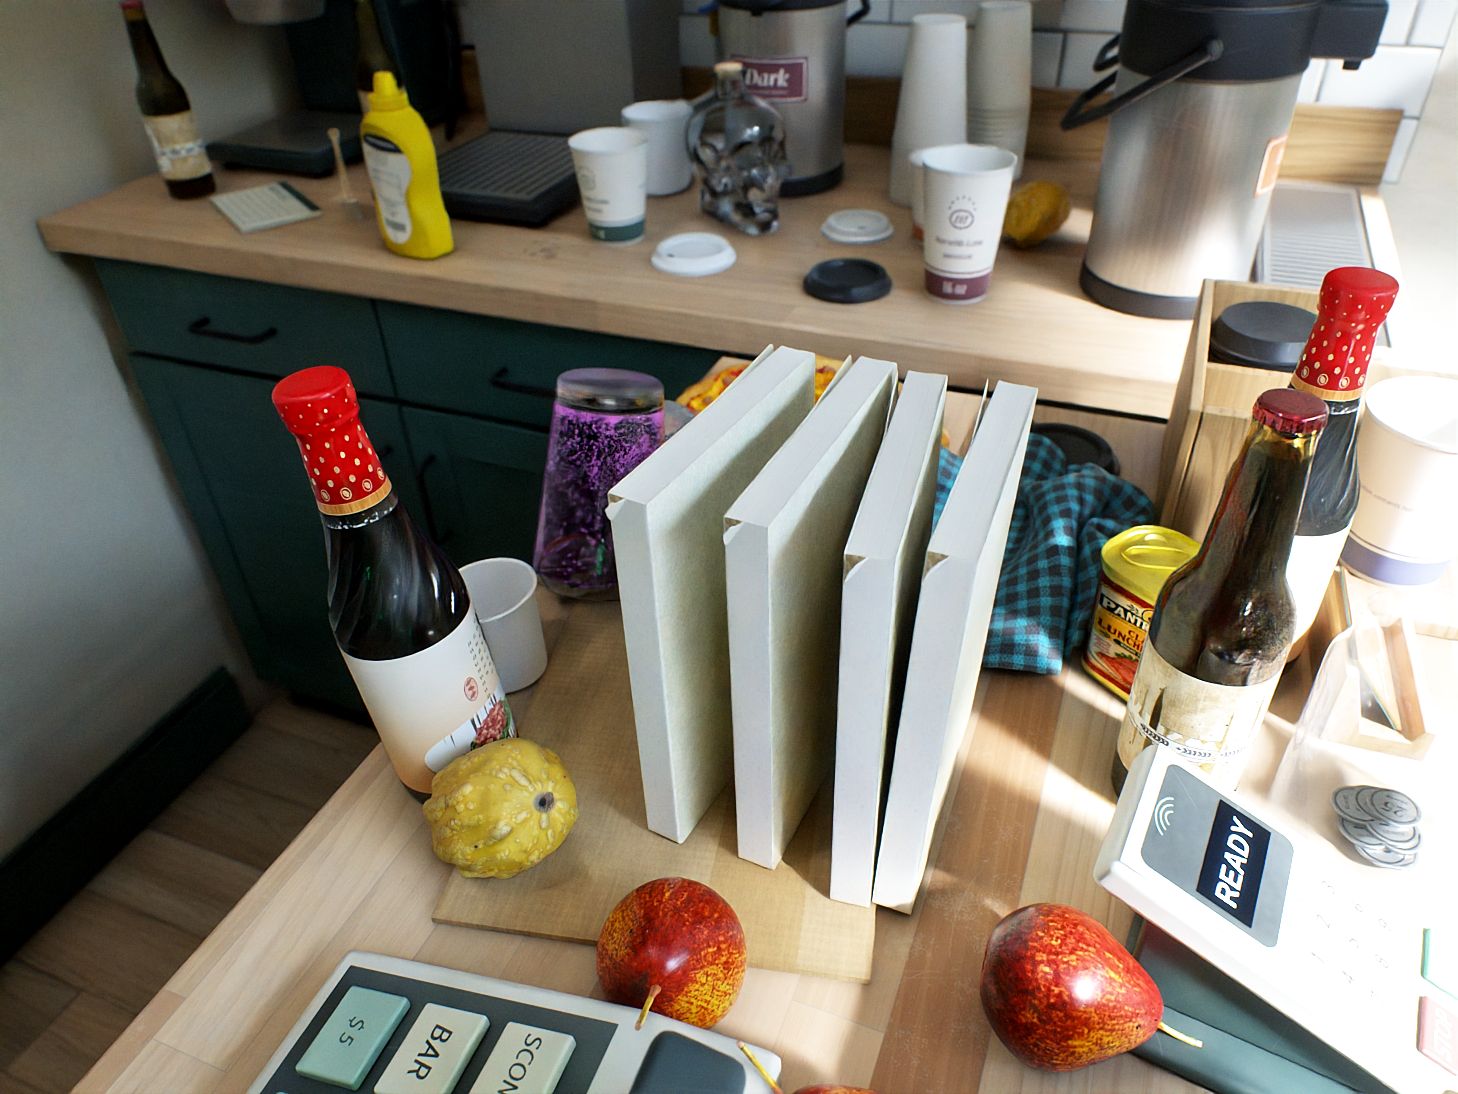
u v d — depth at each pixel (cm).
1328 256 110.2
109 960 153.2
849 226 122.0
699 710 50.9
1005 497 44.1
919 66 121.1
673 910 43.7
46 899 157.5
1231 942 40.3
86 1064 140.8
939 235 102.7
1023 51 127.9
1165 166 94.4
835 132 132.2
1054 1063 41.5
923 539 49.3
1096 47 134.8
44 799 155.6
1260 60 87.6
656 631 44.9
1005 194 100.5
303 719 191.3
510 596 64.9
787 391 49.5
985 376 98.9
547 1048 39.8
